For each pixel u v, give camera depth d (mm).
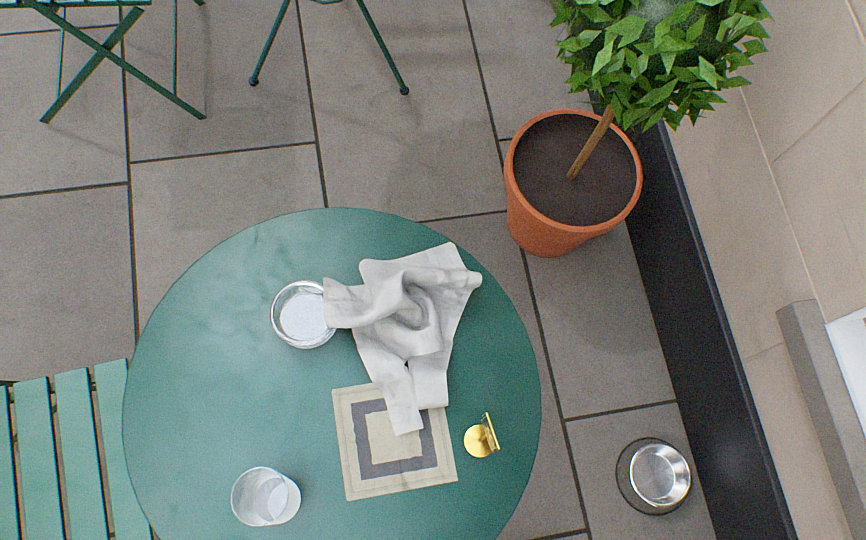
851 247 1104
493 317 1036
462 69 2029
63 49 1923
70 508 1141
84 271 1729
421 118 1963
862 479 1109
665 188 1656
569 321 1809
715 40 1058
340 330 1007
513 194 1583
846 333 1186
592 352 1788
